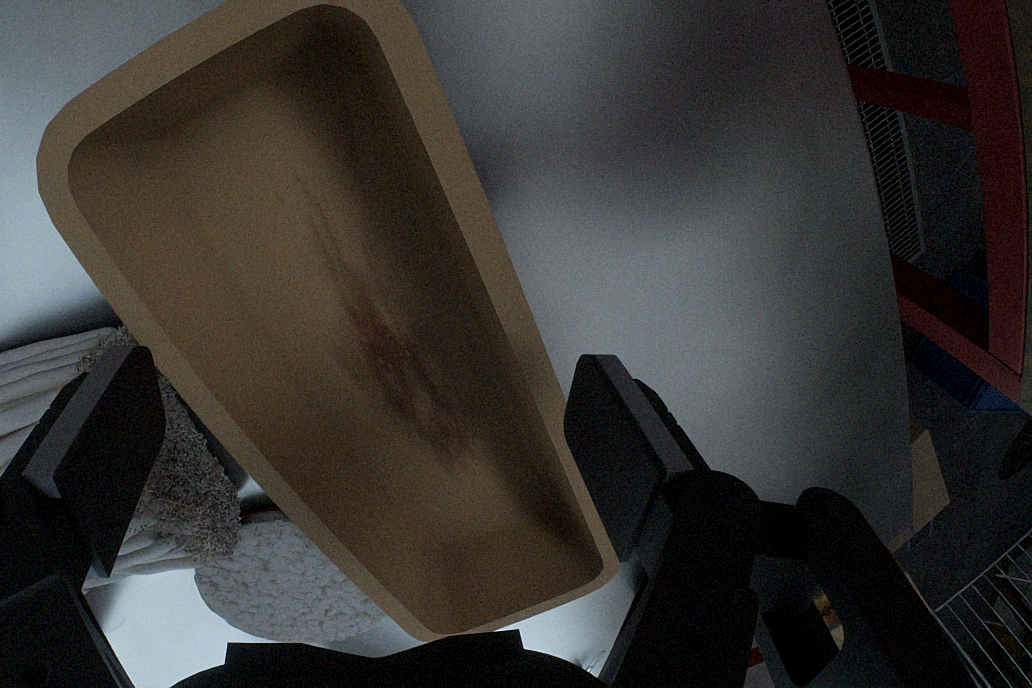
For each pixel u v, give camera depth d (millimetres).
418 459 190
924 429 1198
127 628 217
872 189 175
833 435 244
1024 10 149
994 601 4450
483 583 202
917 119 1247
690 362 197
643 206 162
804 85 150
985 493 2654
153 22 109
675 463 81
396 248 149
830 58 147
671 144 153
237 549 187
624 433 91
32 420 113
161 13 108
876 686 52
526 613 192
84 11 102
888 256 193
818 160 165
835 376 221
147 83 84
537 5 127
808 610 79
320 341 159
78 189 92
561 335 180
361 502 173
